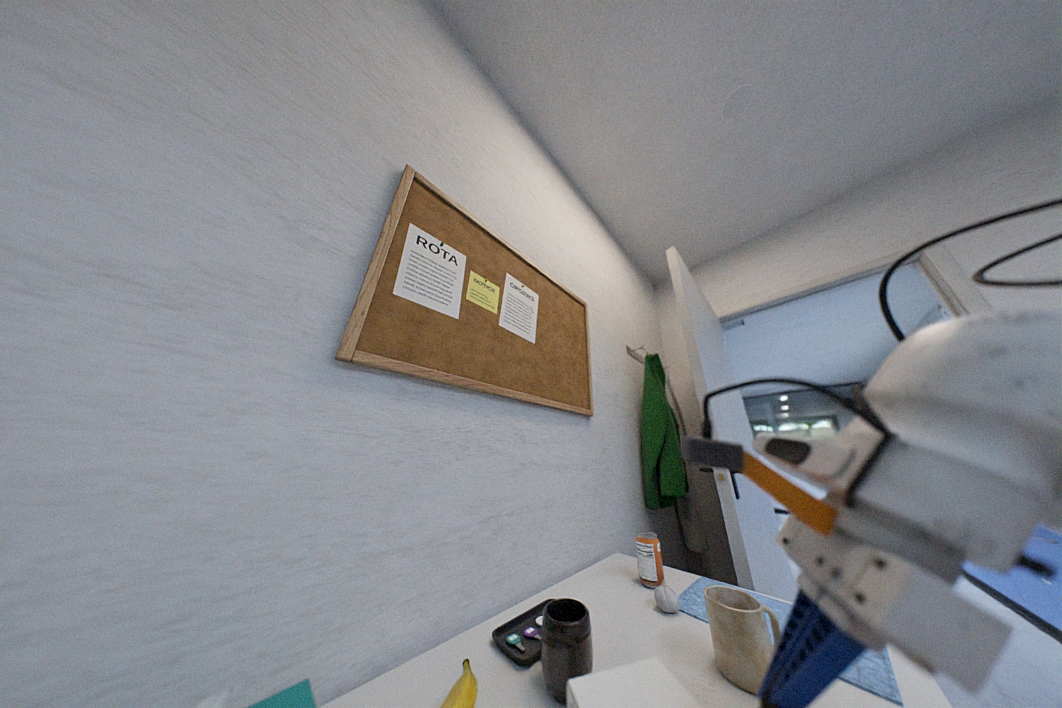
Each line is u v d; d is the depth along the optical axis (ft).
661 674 0.926
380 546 1.350
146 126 1.108
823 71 3.319
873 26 2.973
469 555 1.680
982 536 0.456
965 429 0.507
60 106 0.965
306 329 1.342
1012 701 3.622
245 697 0.949
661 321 6.884
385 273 1.680
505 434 2.141
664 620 1.603
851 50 3.148
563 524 2.386
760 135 3.974
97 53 1.059
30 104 0.920
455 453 1.779
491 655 1.307
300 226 1.433
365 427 1.429
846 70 3.309
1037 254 3.290
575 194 4.654
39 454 0.790
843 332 9.999
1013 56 3.186
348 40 1.950
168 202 1.102
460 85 2.869
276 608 1.051
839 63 3.251
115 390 0.907
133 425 0.916
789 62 3.246
